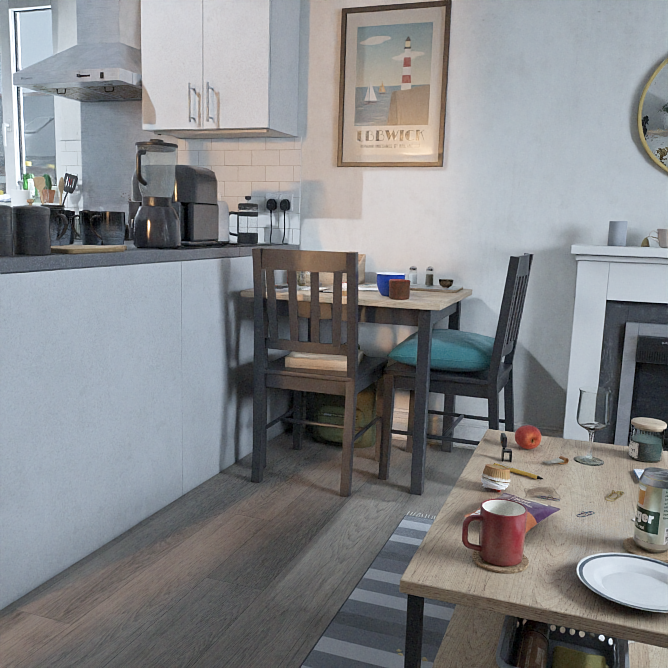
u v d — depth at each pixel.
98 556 2.174
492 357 2.667
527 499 1.540
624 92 2.913
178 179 2.683
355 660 1.684
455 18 3.100
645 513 1.322
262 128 3.153
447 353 2.749
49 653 1.687
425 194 3.255
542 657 1.396
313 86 3.365
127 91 3.478
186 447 2.668
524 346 3.198
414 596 1.224
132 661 1.666
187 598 1.949
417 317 2.653
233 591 1.993
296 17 3.300
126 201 3.799
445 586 1.196
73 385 2.053
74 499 2.099
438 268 3.283
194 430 2.712
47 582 2.012
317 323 2.656
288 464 3.048
